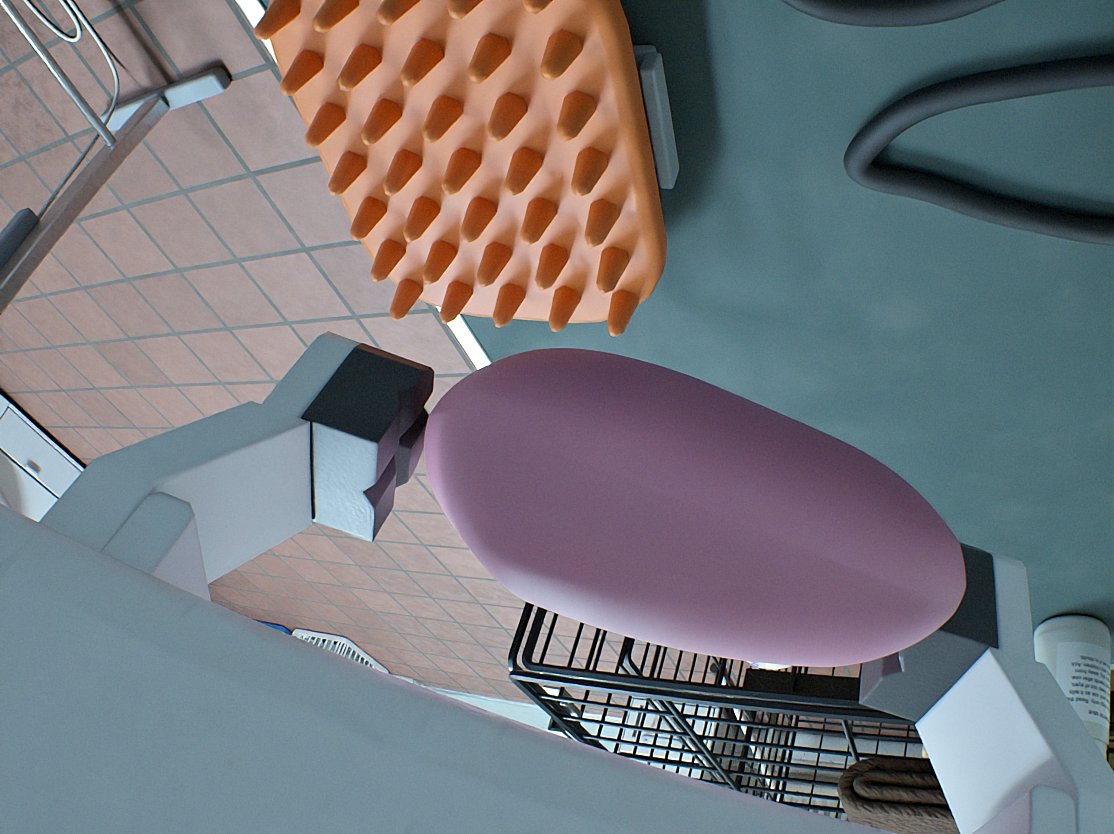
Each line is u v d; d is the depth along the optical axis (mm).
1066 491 294
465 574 2174
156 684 62
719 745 2415
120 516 81
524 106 200
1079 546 318
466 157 215
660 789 65
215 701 62
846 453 79
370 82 206
